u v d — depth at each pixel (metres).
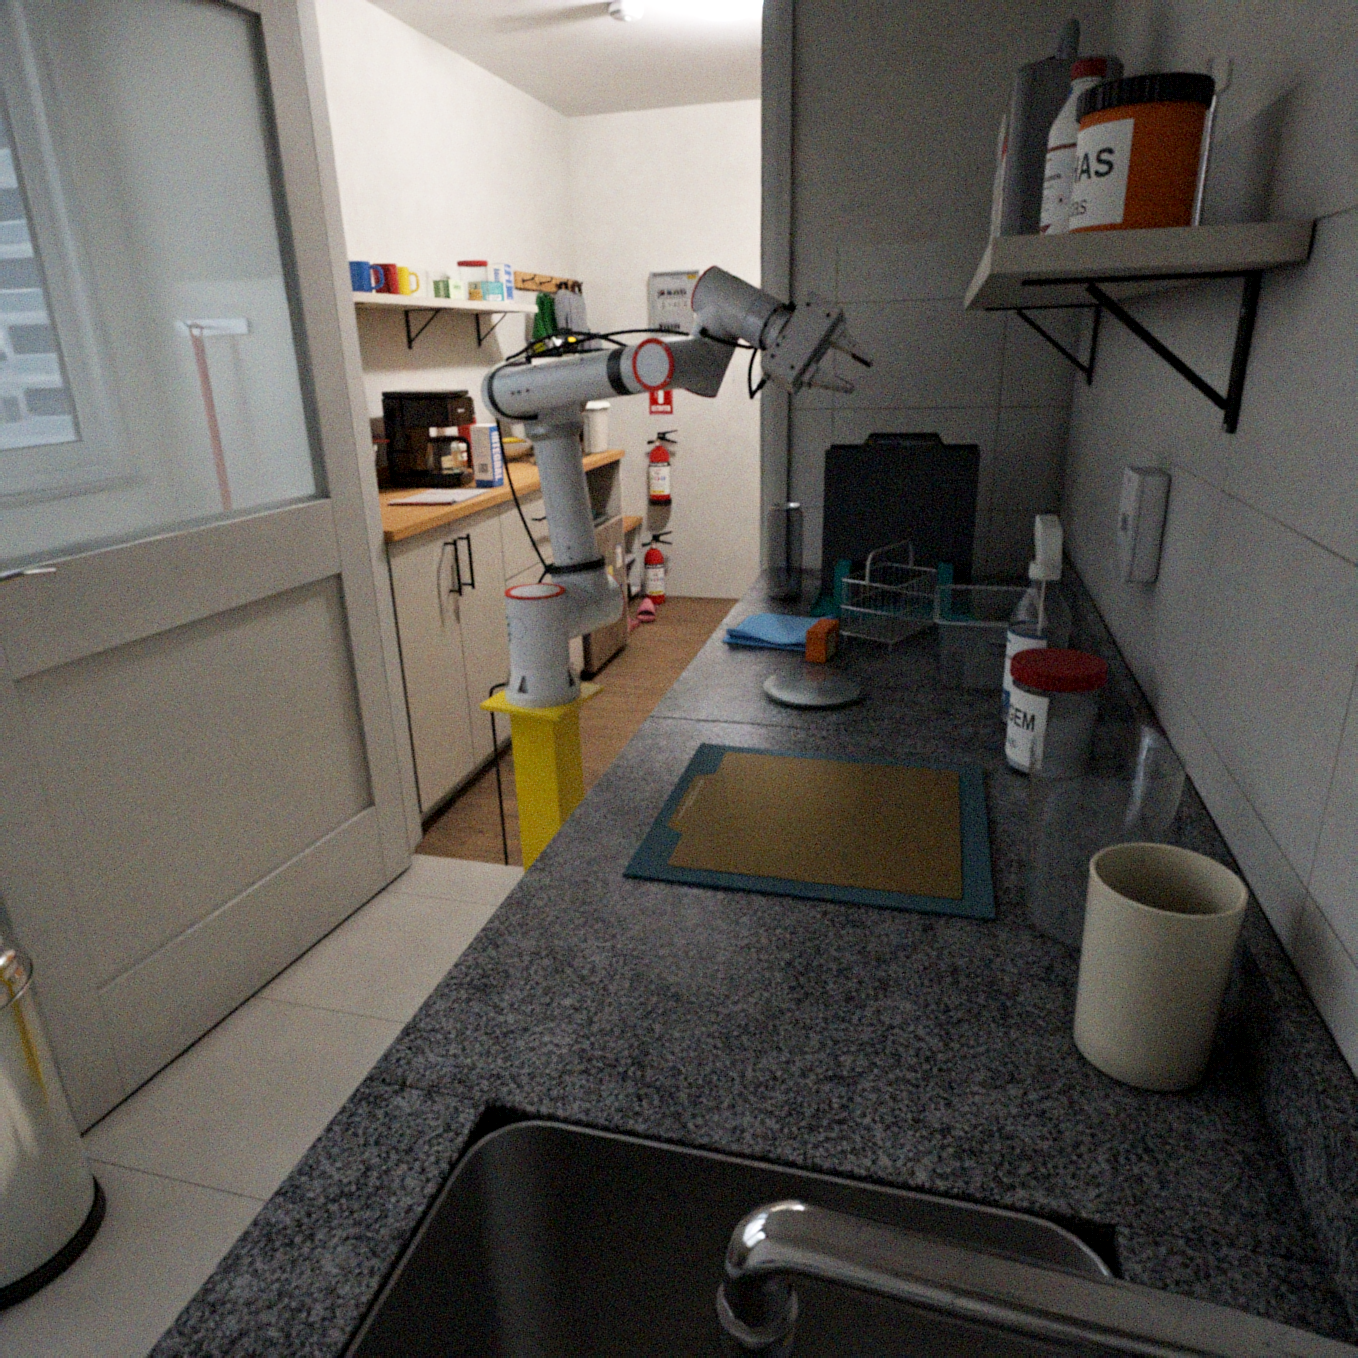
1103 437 1.427
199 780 1.909
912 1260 0.258
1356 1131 0.475
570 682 1.857
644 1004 0.688
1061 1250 0.511
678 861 0.867
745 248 4.632
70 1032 1.680
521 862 2.601
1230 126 0.861
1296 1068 0.534
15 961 1.385
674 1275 0.596
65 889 1.645
